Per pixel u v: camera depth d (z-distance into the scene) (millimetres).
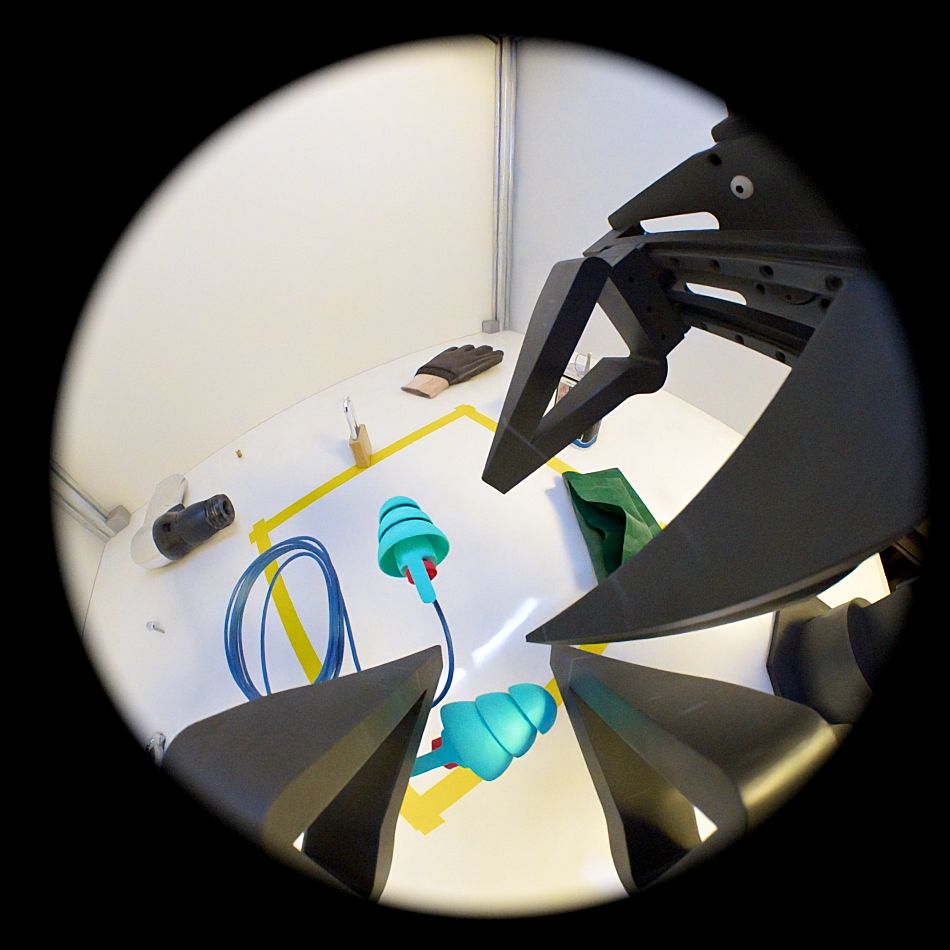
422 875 69
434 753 55
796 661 148
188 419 335
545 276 637
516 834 98
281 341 426
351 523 312
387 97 208
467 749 51
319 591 247
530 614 244
